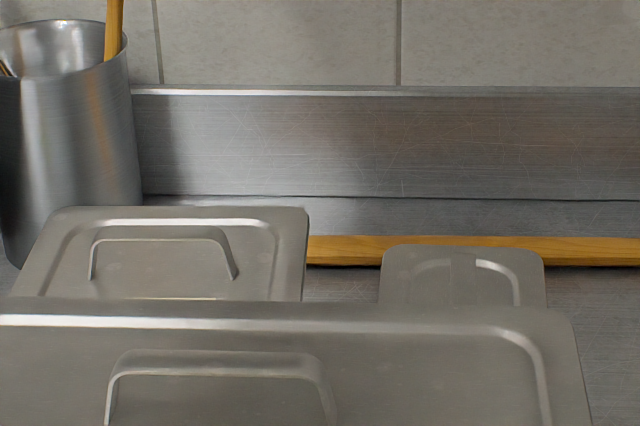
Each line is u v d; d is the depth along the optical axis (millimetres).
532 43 937
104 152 860
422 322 566
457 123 954
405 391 526
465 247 791
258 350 556
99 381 538
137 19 952
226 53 961
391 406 517
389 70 958
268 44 954
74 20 912
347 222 961
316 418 511
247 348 558
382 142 968
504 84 956
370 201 992
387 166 979
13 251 900
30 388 535
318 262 891
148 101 966
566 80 950
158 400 525
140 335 570
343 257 888
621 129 946
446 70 954
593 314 836
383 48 948
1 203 884
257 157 984
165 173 998
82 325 578
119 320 577
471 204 983
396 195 992
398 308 577
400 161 975
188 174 997
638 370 777
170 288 698
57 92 820
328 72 962
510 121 950
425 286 757
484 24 932
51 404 524
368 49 950
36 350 561
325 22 941
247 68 966
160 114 971
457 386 528
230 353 503
